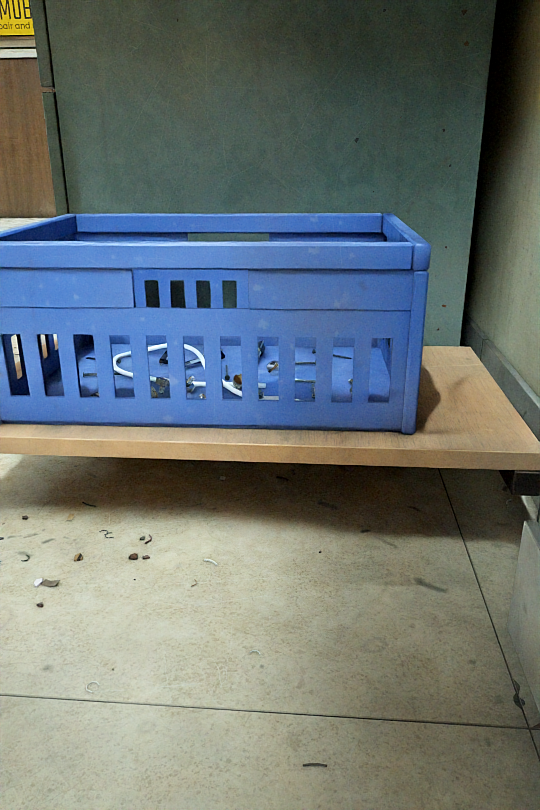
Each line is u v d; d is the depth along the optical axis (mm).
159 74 791
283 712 442
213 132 810
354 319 551
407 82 772
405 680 467
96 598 555
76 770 401
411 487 734
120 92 802
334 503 702
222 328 561
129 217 778
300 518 674
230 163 822
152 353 806
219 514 682
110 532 649
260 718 437
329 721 434
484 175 995
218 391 583
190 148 820
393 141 797
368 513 682
